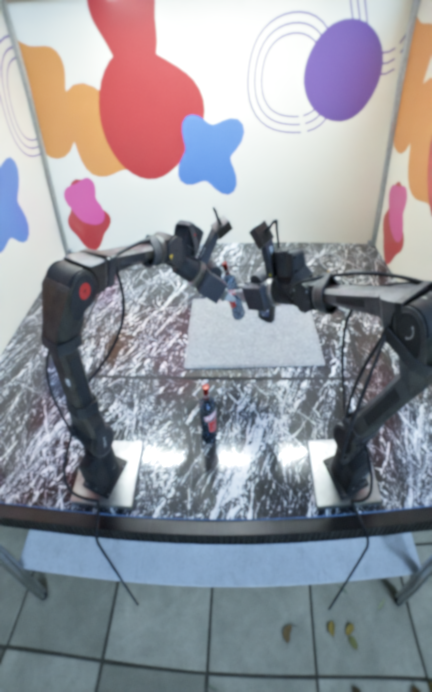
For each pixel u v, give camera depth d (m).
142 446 0.834
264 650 1.111
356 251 1.493
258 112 1.256
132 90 1.214
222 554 1.154
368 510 0.700
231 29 1.095
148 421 0.899
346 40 1.095
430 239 1.049
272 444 0.836
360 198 1.427
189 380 0.995
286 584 1.070
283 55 1.136
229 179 1.411
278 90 1.206
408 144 1.147
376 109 1.219
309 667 1.064
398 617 1.144
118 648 1.126
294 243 1.553
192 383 0.987
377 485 0.738
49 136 1.303
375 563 1.087
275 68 1.163
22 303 1.242
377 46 1.099
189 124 1.288
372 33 1.078
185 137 1.317
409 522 0.673
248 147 1.334
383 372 0.980
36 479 0.779
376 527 0.676
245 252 1.505
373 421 0.586
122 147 1.338
